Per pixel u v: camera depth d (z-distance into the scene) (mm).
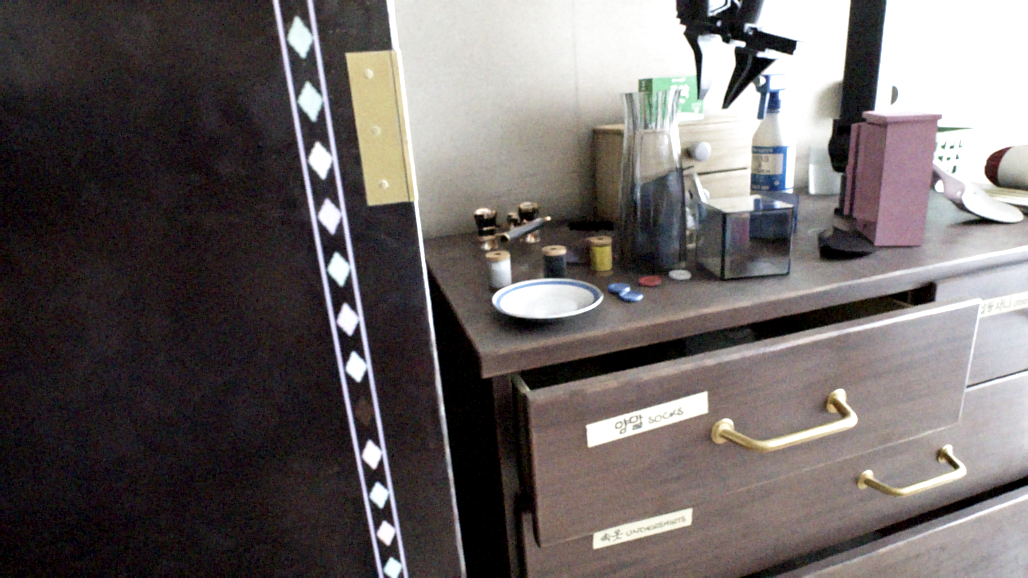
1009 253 661
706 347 731
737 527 641
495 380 526
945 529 717
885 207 696
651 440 500
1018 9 1161
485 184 944
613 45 942
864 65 785
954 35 1132
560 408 464
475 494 772
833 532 693
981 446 733
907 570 718
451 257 808
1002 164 920
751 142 982
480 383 589
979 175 1254
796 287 597
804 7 1021
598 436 482
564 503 492
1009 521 756
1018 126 1249
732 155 913
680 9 632
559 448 475
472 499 814
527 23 894
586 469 489
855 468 672
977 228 755
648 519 598
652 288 627
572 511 497
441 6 852
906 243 702
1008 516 752
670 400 494
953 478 670
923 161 670
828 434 508
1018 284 668
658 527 606
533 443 466
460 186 934
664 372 485
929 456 707
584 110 958
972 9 1128
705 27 692
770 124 952
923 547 714
